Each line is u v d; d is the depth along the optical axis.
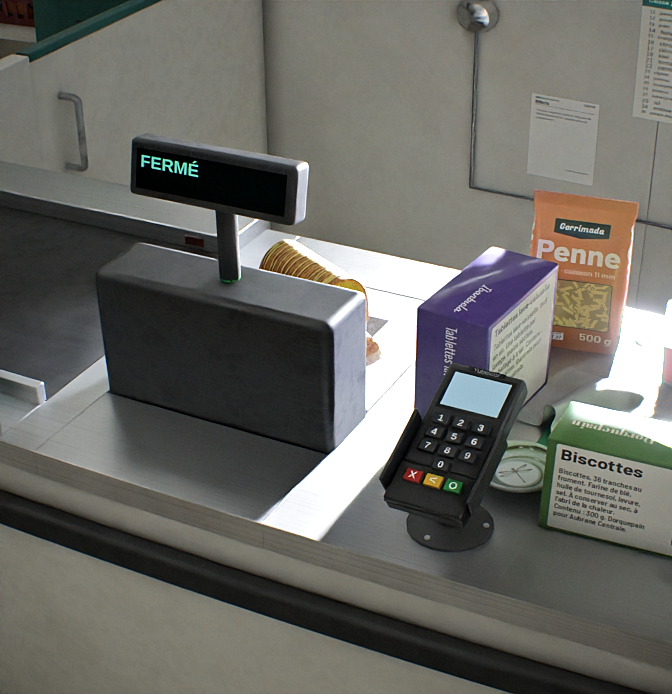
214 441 1.580
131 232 2.037
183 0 2.758
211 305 1.514
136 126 2.747
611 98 2.804
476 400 1.389
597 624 1.312
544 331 1.608
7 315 1.834
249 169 1.422
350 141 3.162
